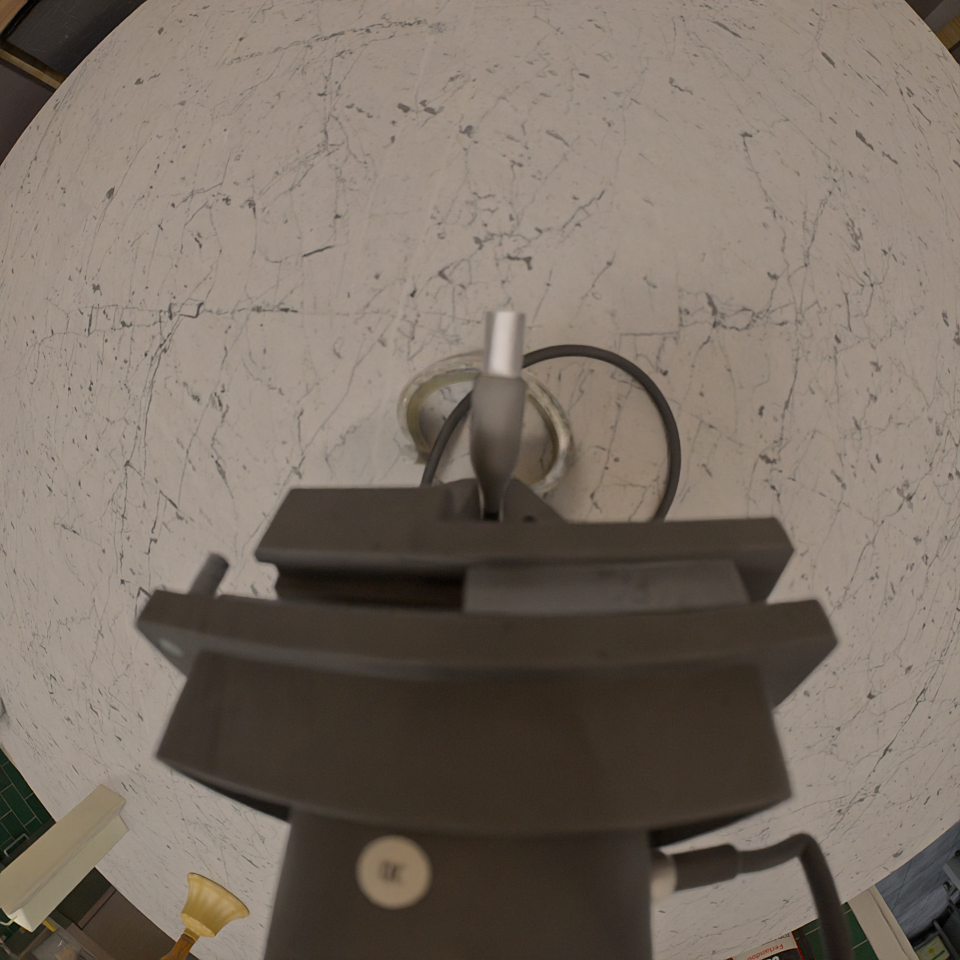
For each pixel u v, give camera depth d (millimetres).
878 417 162
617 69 152
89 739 253
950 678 172
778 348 165
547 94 158
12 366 210
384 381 184
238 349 188
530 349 176
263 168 175
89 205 187
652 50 147
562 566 60
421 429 185
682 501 178
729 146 153
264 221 179
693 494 177
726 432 172
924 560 167
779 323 163
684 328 169
